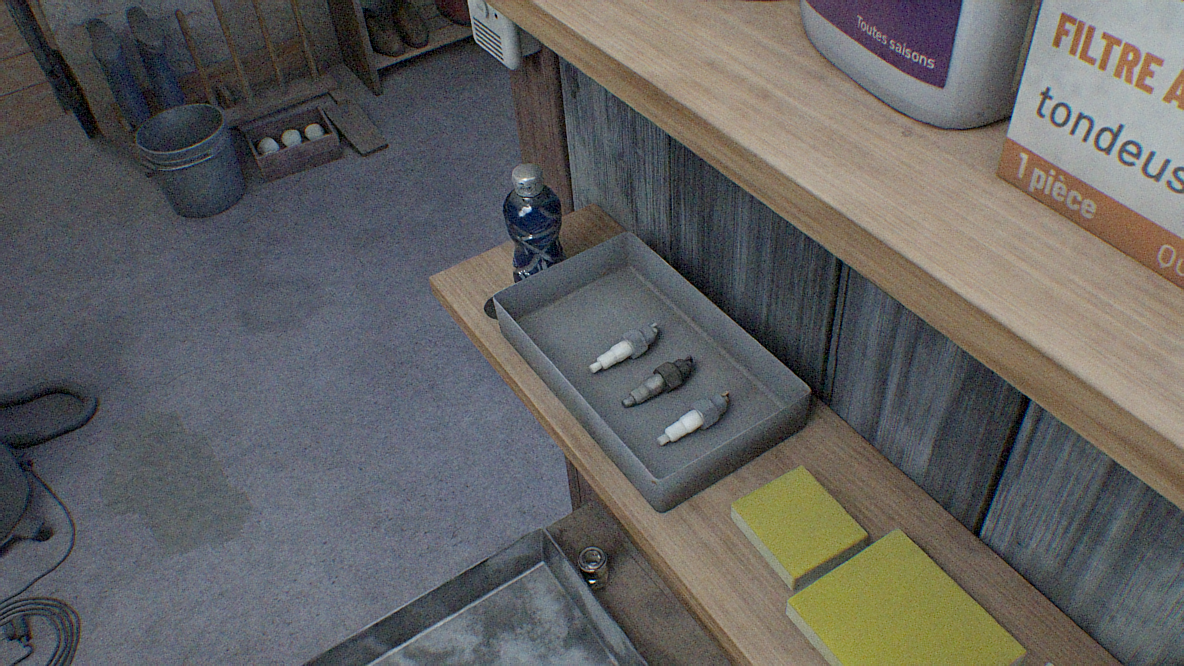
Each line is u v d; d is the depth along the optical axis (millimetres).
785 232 646
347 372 2609
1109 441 254
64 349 2756
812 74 368
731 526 627
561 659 1069
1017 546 583
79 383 2653
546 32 432
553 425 699
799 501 617
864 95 356
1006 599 577
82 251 3081
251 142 3281
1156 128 258
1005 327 269
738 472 657
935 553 602
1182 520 466
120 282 2954
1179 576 483
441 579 2134
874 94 353
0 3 4498
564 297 788
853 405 666
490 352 757
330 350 2675
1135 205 274
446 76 3699
